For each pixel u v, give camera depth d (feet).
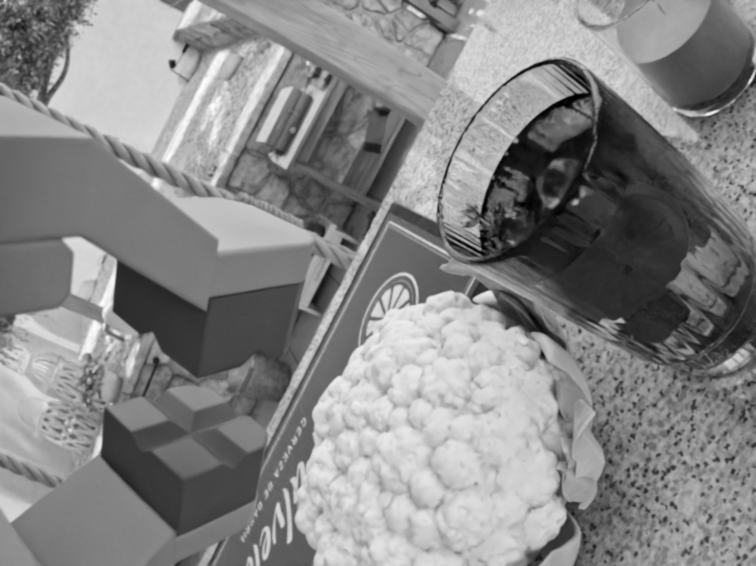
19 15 13.411
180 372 10.526
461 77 2.051
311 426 1.946
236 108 11.918
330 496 0.949
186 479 0.227
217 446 0.260
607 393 1.049
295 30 5.183
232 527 0.265
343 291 2.177
